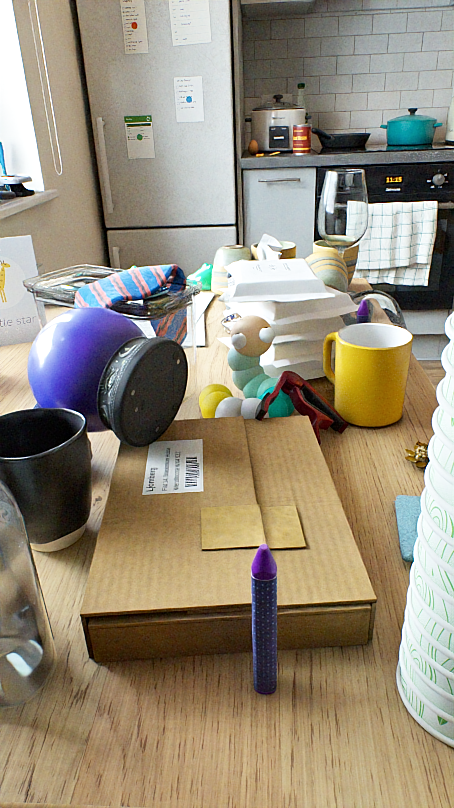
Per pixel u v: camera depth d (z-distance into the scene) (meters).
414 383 0.727
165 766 0.308
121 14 2.017
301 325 0.717
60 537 0.454
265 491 0.467
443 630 0.289
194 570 0.384
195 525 0.426
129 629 0.357
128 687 0.352
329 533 0.417
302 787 0.296
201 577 0.378
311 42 2.561
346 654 0.368
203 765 0.308
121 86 2.120
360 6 2.490
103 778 0.304
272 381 0.655
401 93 2.632
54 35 1.878
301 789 0.295
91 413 0.500
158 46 2.055
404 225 2.242
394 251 2.295
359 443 0.601
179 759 0.311
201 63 2.071
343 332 0.640
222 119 2.151
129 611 0.354
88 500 0.464
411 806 0.286
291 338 0.701
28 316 0.903
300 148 2.258
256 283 0.686
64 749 0.319
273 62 2.605
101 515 0.507
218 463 0.501
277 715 0.332
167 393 0.529
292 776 0.301
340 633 0.367
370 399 0.610
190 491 0.465
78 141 2.113
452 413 0.244
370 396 0.609
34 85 1.710
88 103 2.237
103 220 2.434
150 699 0.344
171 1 1.989
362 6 2.490
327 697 0.341
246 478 0.479
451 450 0.249
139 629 0.357
